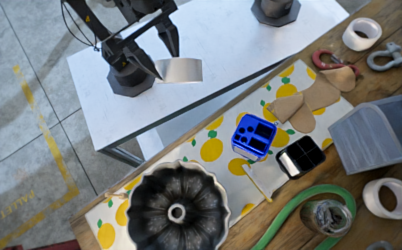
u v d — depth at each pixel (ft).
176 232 1.978
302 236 1.918
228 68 2.902
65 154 5.561
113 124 2.776
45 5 7.445
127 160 3.473
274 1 2.870
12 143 5.794
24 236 4.975
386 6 2.650
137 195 1.926
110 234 2.055
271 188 2.071
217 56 2.979
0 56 6.854
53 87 6.280
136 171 2.239
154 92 2.878
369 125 1.634
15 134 5.877
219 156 2.213
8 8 7.559
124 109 2.833
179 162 1.941
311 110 2.279
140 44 3.162
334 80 2.350
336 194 2.006
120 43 1.189
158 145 4.912
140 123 2.749
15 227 5.059
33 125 5.921
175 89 2.865
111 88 2.921
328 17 3.042
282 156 1.954
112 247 2.016
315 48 2.538
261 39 3.012
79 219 2.127
